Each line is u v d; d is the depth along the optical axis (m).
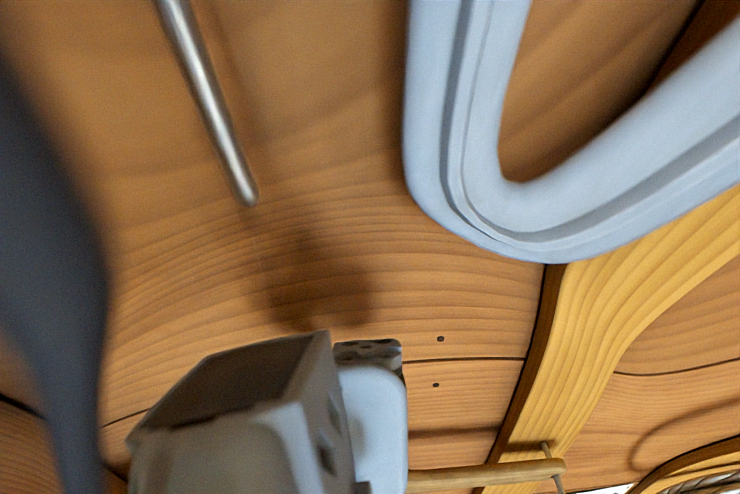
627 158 0.058
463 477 0.250
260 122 0.074
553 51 0.073
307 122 0.074
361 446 0.094
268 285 0.143
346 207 0.098
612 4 0.072
